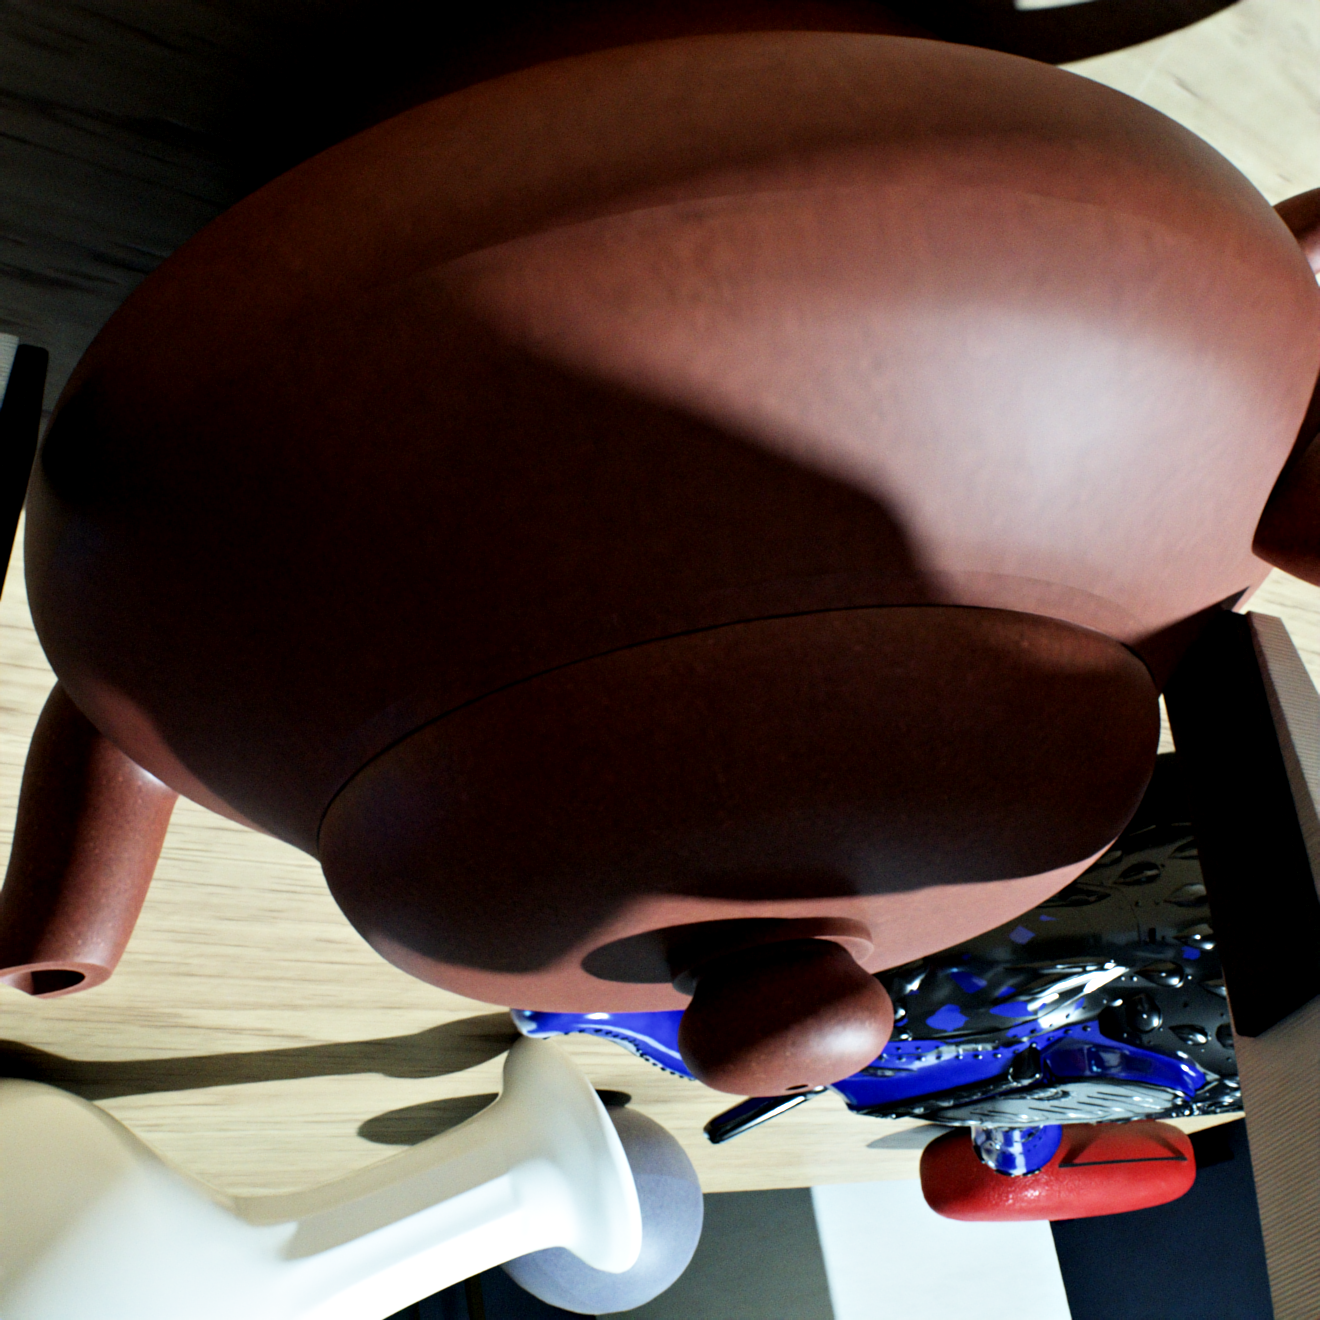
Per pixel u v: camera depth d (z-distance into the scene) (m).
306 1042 0.401
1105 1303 4.396
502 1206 0.395
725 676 0.108
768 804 0.111
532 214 0.098
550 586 0.109
